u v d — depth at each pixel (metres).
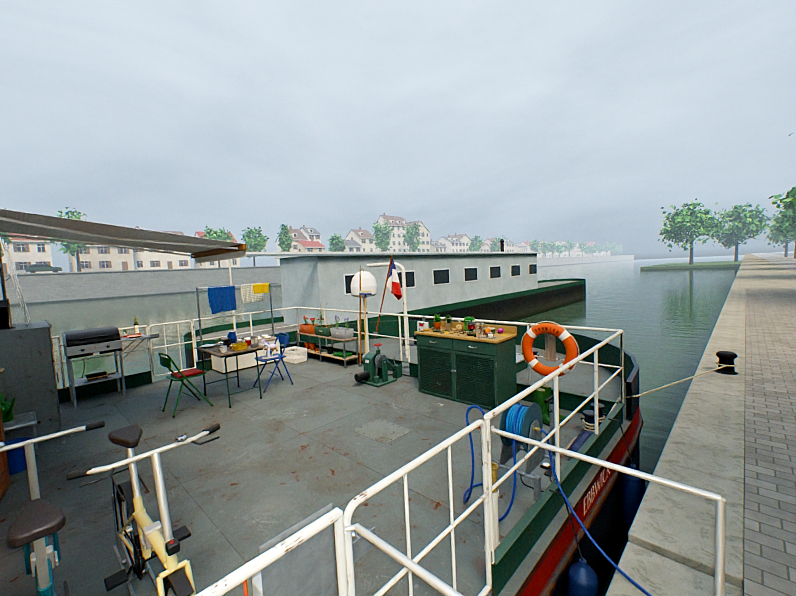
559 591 2.346
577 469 2.766
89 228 3.296
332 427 4.011
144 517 1.855
